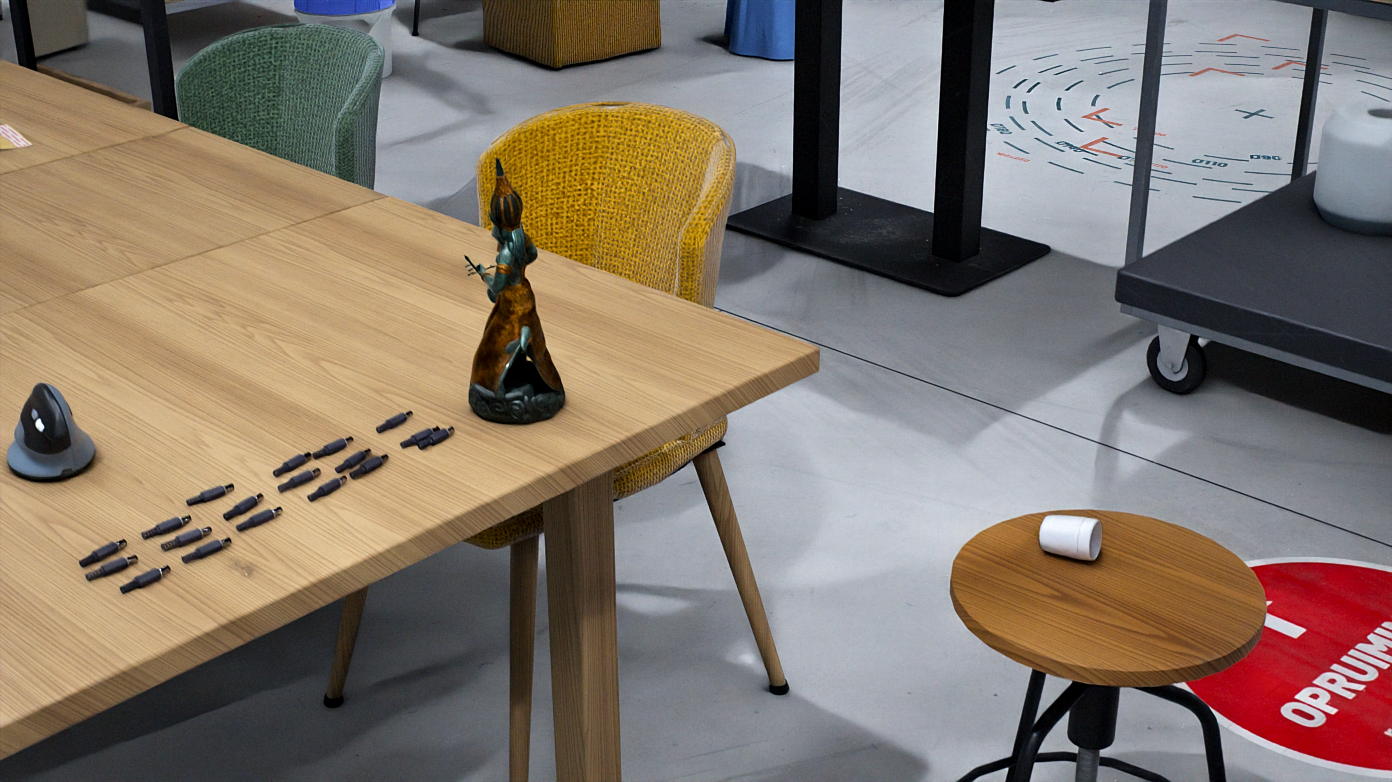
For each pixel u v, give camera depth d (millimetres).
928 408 3464
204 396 1745
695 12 6374
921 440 3341
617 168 2470
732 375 1780
